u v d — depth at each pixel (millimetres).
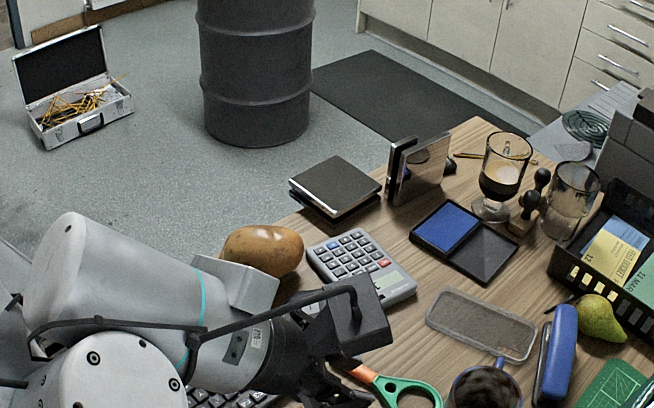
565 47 2194
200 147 2250
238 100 2115
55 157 2158
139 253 393
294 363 485
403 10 2830
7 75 2717
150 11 3384
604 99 1163
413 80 2770
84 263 348
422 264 813
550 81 2332
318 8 3473
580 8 2051
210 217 1938
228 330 386
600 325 681
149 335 380
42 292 343
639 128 898
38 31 2986
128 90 2588
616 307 721
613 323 688
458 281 790
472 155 1021
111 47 2963
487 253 831
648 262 823
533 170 1007
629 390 638
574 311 677
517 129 2485
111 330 350
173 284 401
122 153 2197
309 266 799
